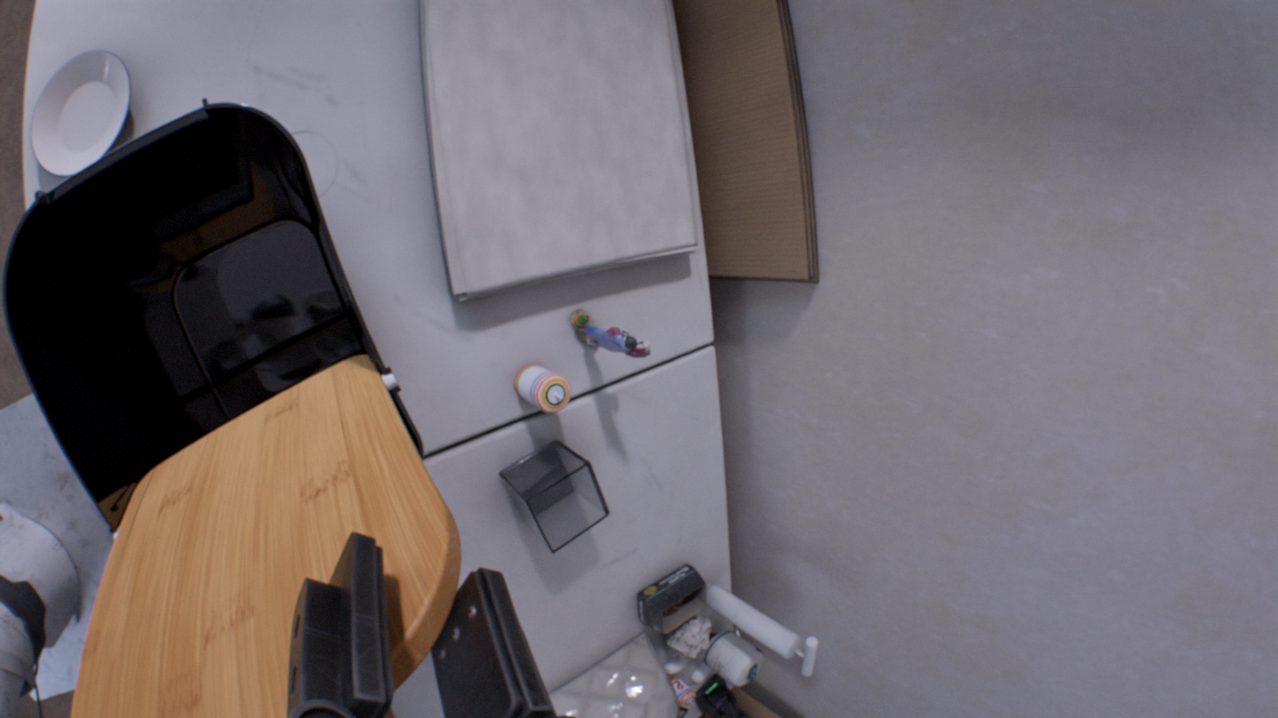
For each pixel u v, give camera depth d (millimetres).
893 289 512
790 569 810
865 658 702
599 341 464
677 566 686
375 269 352
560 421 505
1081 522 365
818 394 653
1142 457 297
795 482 740
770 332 693
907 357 522
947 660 551
